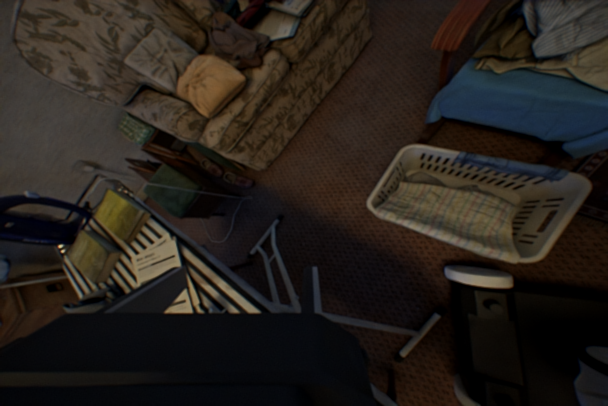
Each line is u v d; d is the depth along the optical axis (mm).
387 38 1236
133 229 499
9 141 1069
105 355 56
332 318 697
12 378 50
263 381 51
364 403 54
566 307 629
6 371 51
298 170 1277
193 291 401
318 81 1173
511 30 580
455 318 787
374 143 1133
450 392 812
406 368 879
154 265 451
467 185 920
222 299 382
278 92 1022
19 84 981
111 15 802
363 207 1084
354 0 991
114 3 792
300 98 1159
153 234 490
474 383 655
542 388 614
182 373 51
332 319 697
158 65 896
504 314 646
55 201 589
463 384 731
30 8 712
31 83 1003
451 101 781
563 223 617
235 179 1359
